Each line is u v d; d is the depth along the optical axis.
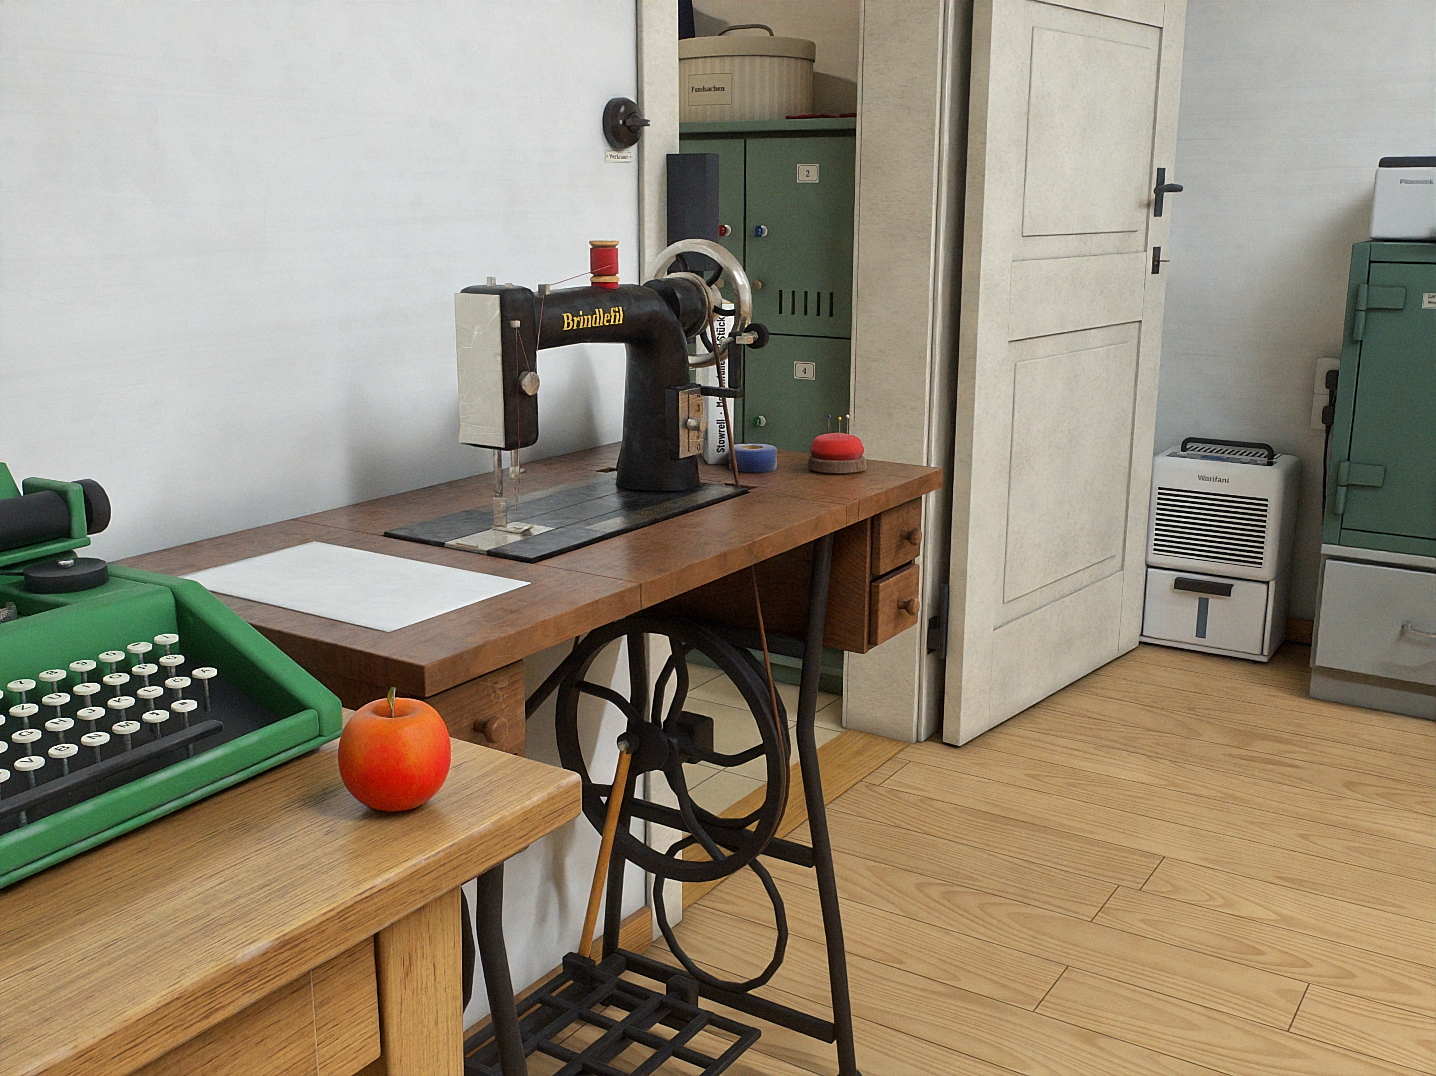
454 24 1.523
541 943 1.870
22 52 1.130
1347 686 3.053
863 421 2.752
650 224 1.847
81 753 0.764
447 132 1.535
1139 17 2.923
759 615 1.572
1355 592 2.959
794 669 3.165
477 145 1.576
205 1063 0.656
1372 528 2.916
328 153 1.402
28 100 1.139
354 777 0.739
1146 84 2.999
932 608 2.797
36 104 1.145
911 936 2.101
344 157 1.420
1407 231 2.878
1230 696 3.108
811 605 1.611
